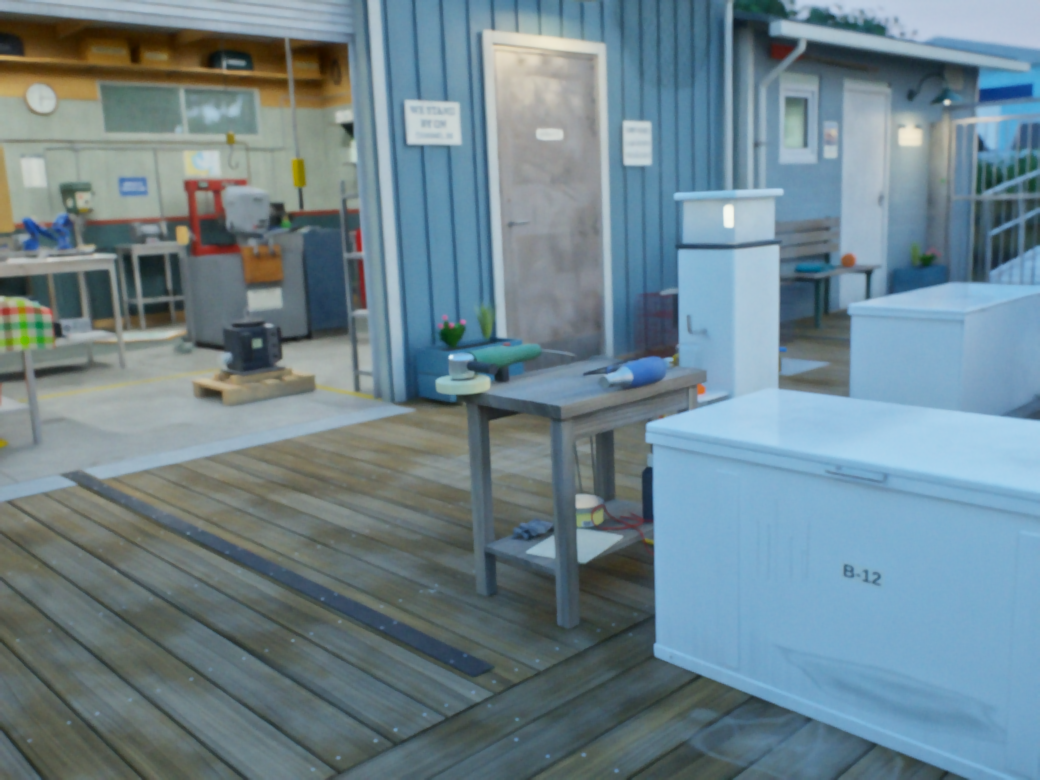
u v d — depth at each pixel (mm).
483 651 2500
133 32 9887
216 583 3038
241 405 5832
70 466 4559
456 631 2622
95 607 2889
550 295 6493
